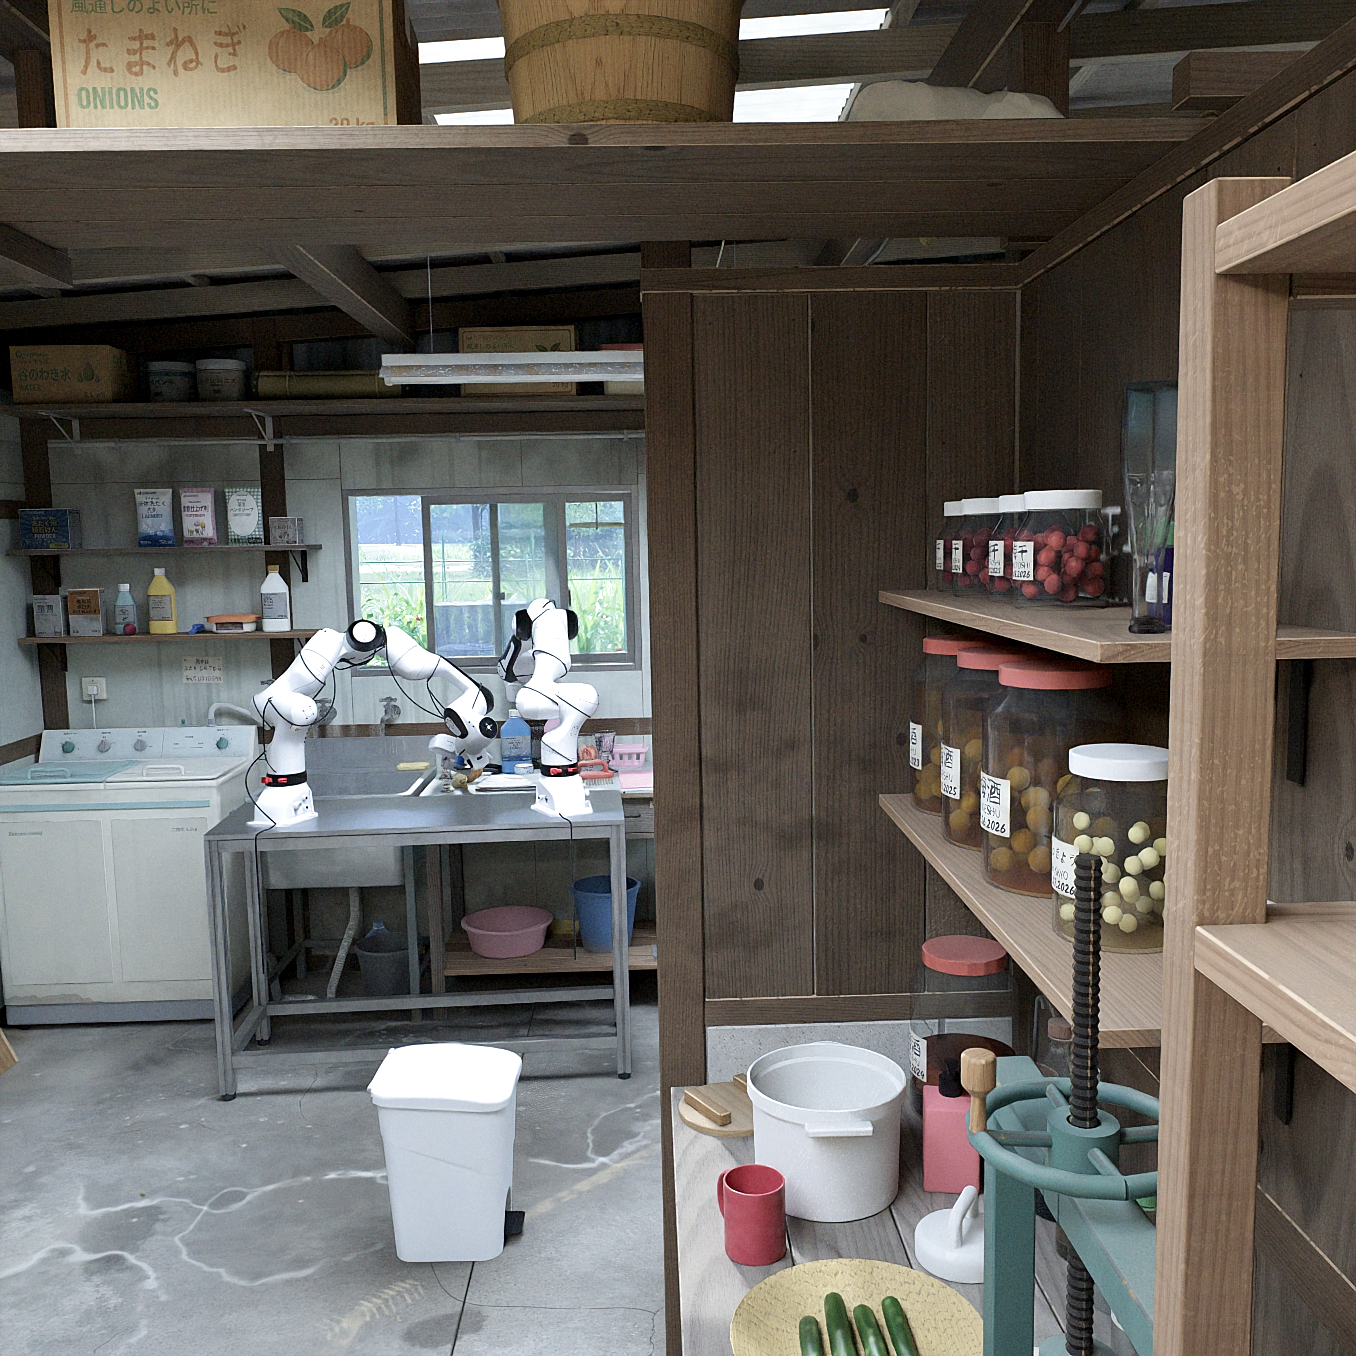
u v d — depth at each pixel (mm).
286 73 1490
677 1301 2235
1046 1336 1449
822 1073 1881
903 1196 1760
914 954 2177
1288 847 1223
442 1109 2790
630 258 4400
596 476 4638
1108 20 2578
